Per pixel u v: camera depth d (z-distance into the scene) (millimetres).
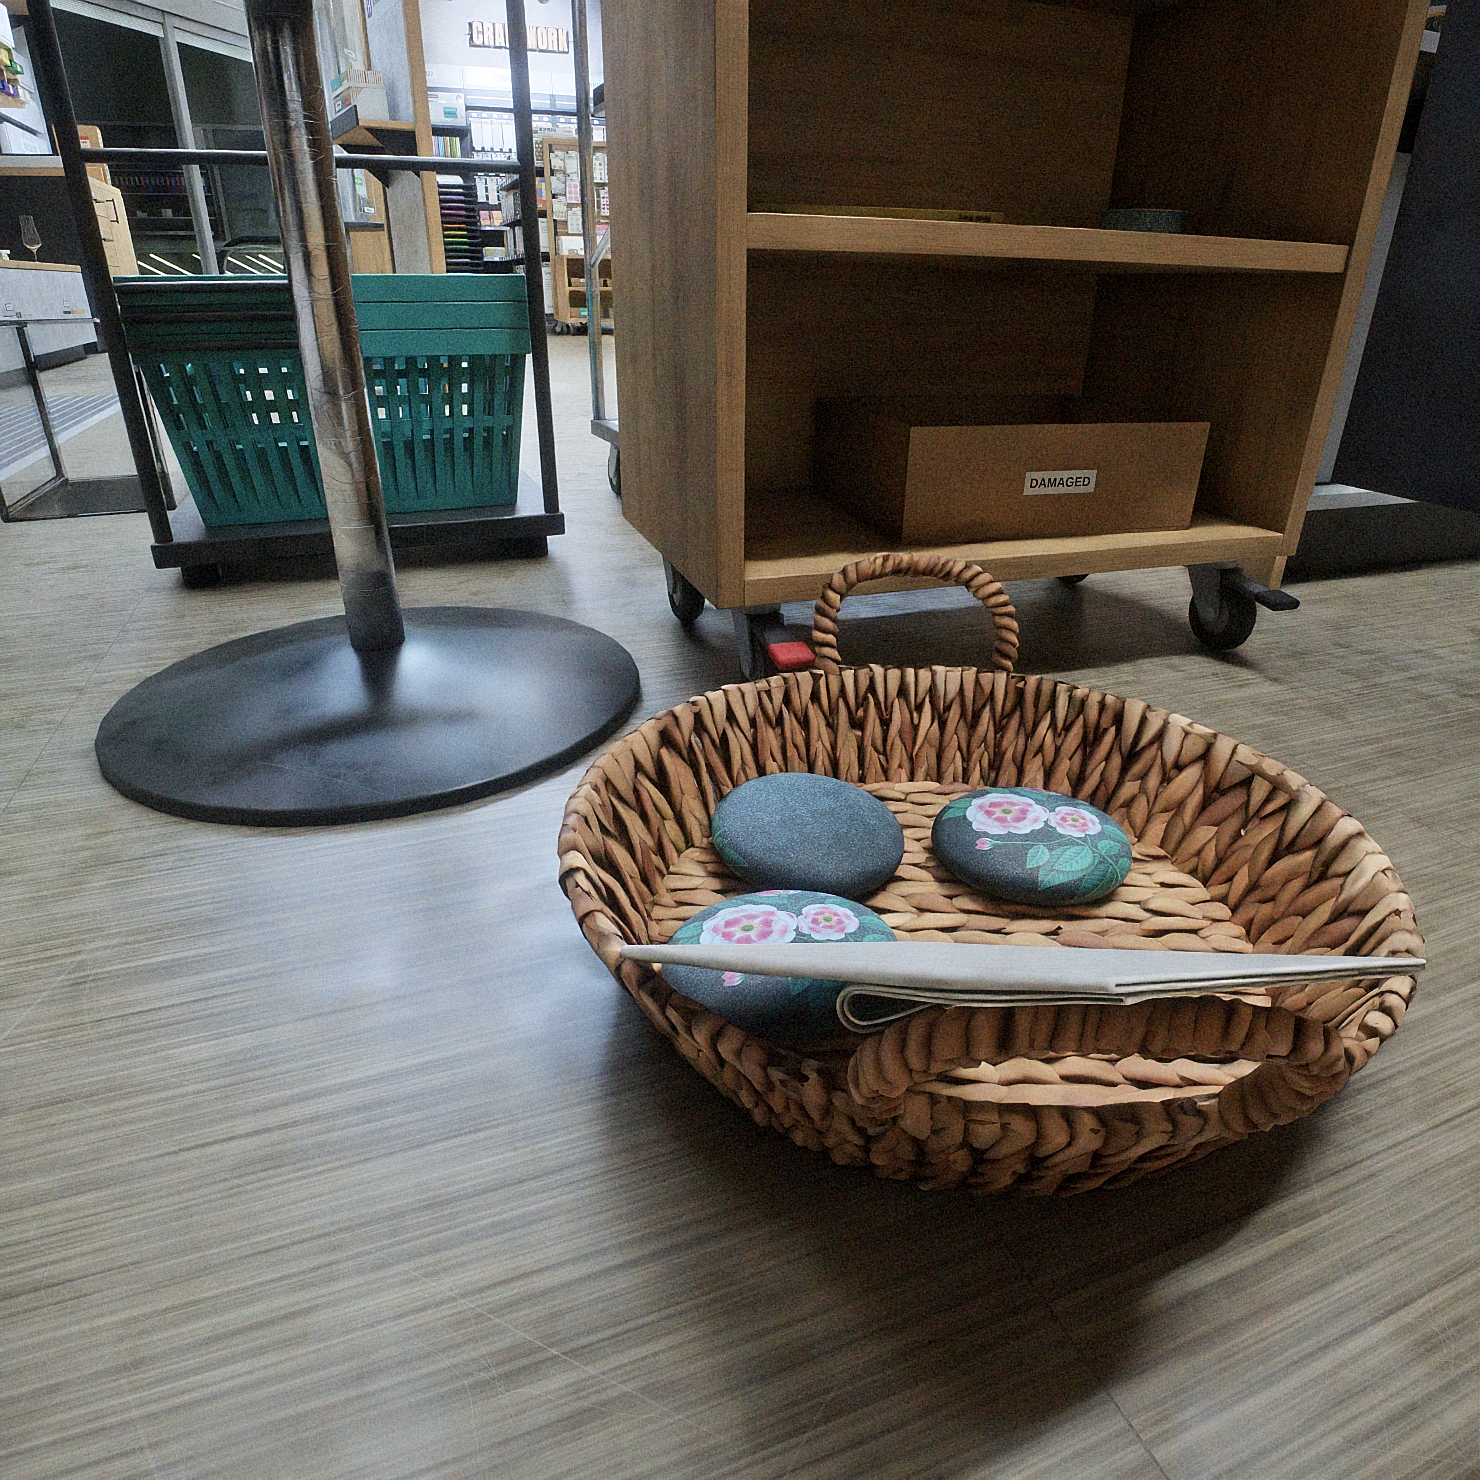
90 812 624
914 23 884
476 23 8922
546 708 738
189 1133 387
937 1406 295
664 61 653
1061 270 969
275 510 1137
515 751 680
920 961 250
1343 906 445
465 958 494
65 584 1107
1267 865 514
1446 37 843
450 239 9246
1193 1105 305
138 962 486
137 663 874
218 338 1014
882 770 660
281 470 1115
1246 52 833
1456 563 1271
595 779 507
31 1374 296
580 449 2050
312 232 633
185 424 1083
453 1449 281
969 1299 328
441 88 9095
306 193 622
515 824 618
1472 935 518
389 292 1057
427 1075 420
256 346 1022
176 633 950
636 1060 430
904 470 787
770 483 1034
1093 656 916
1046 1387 300
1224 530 885
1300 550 1177
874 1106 285
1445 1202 362
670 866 556
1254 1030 241
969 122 941
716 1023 336
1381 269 1018
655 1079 420
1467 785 681
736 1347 312
